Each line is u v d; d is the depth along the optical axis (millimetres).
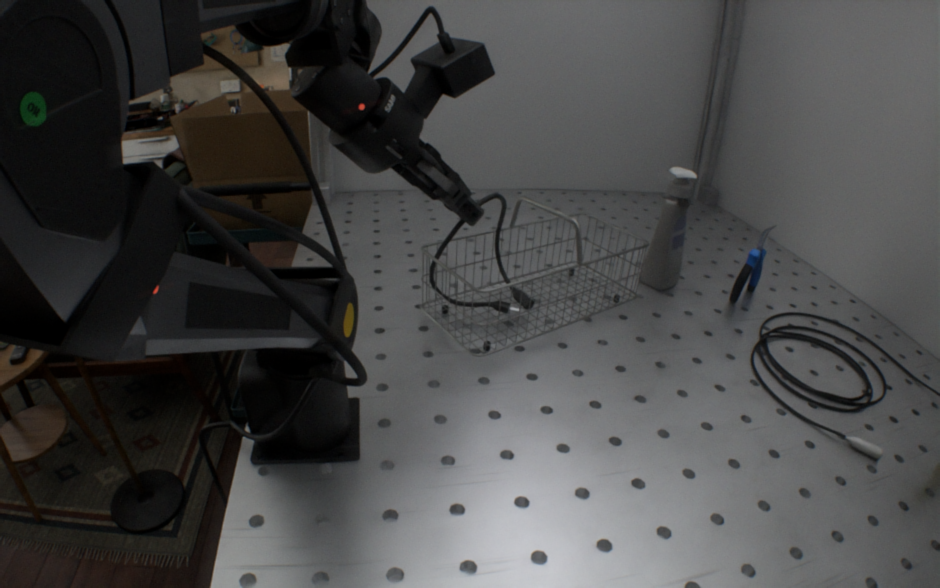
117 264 124
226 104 1432
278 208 1192
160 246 140
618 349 559
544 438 434
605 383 504
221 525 1284
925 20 485
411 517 356
